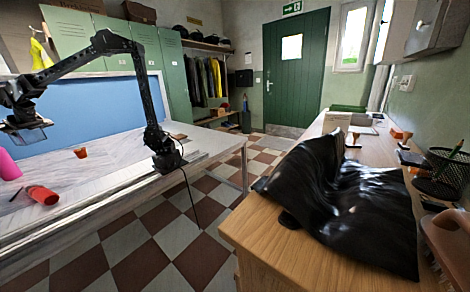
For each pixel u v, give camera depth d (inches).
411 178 13.74
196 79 81.30
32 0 42.70
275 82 104.36
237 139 41.65
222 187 64.59
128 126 57.41
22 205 19.85
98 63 47.78
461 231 7.17
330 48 77.90
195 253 38.40
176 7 82.09
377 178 10.19
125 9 57.05
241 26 104.43
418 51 18.91
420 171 13.12
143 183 22.65
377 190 9.42
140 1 67.46
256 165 80.07
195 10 92.13
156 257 37.44
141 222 48.28
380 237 7.41
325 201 10.65
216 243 40.96
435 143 16.57
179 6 83.32
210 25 104.21
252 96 120.28
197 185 66.61
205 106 92.29
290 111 105.15
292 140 108.82
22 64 44.08
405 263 6.73
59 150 41.35
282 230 10.00
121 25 50.46
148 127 23.44
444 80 16.93
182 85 76.66
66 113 42.38
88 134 47.76
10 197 21.62
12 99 17.90
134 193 21.50
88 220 17.37
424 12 18.67
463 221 6.14
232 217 11.34
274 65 100.40
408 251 6.93
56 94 39.82
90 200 19.65
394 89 36.29
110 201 19.04
